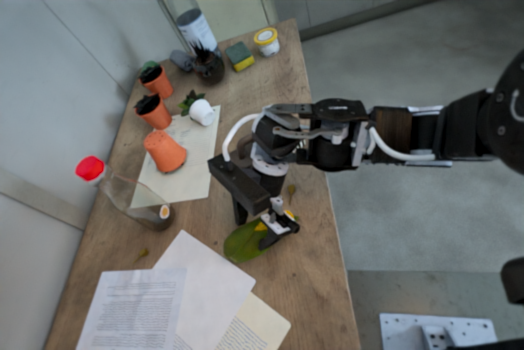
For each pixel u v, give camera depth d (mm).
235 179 398
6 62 603
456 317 705
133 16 1107
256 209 371
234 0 1375
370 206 1413
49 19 730
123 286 577
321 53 2167
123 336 520
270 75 808
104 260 626
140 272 582
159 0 1337
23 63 639
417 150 389
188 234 599
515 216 1206
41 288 580
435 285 754
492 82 1592
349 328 426
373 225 1358
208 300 509
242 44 878
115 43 968
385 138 375
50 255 612
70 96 745
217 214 605
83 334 545
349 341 417
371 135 368
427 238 1259
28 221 582
